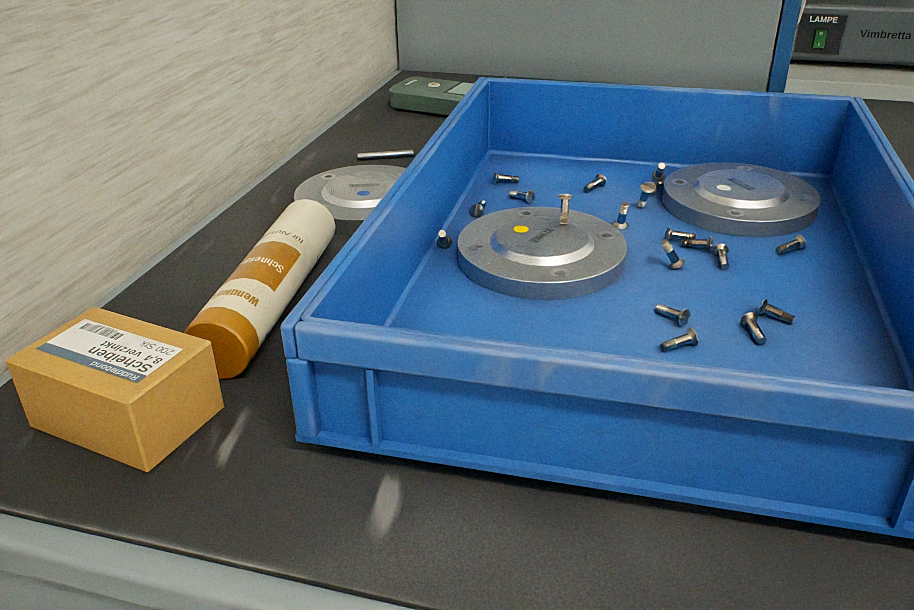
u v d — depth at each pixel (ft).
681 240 1.790
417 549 1.090
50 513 1.157
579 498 1.167
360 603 1.031
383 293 1.477
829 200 1.966
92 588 1.115
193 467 1.235
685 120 2.107
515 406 1.122
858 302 1.551
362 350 1.112
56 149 1.563
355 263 1.312
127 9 1.707
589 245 1.672
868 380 1.337
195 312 1.630
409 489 1.188
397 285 1.559
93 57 1.628
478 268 1.614
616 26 3.002
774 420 1.009
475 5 3.105
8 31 1.418
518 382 1.075
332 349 1.124
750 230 1.793
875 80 5.354
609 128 2.167
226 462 1.244
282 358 1.485
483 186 2.072
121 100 1.726
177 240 1.945
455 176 1.932
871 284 1.608
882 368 1.365
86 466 1.241
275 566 1.068
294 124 2.512
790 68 5.640
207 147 2.064
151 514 1.152
